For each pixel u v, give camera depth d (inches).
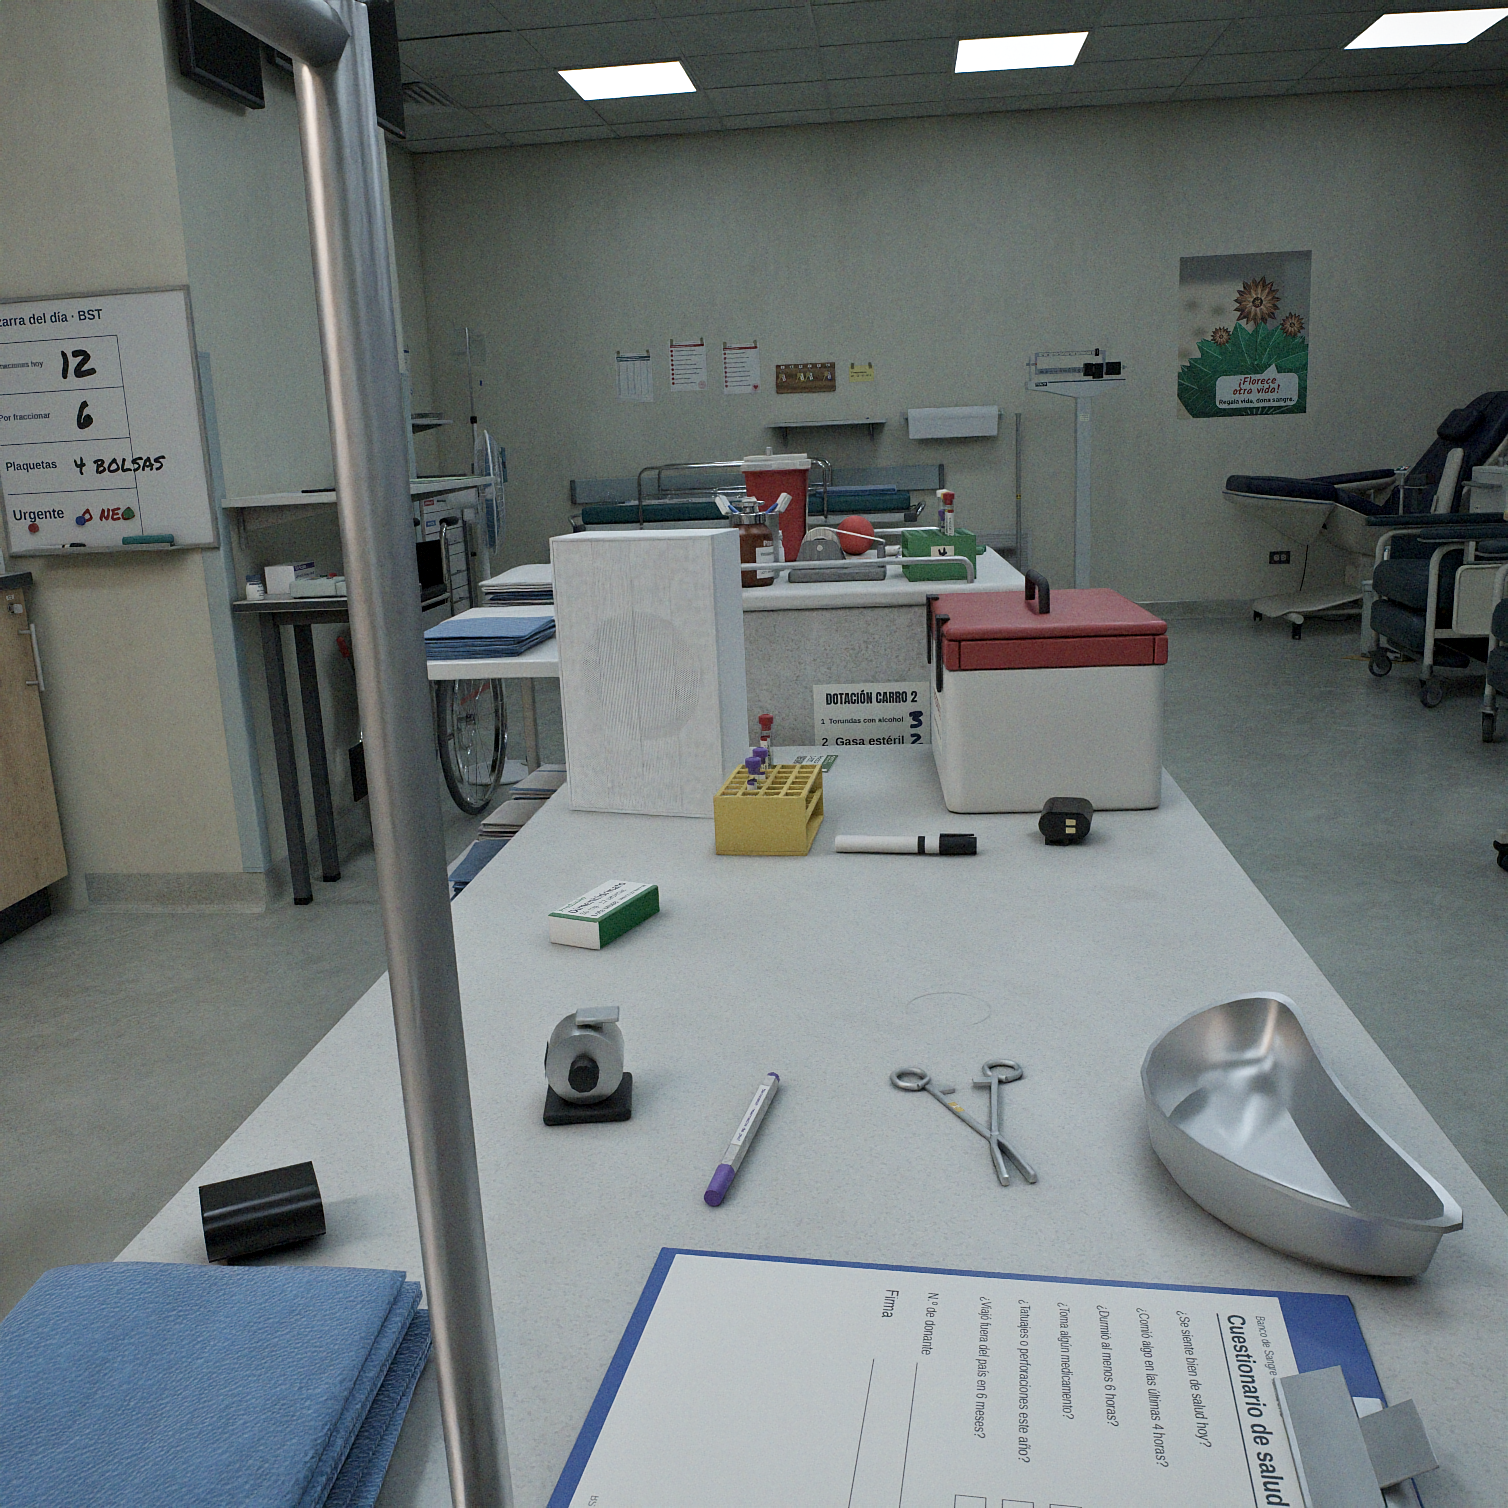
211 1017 112.36
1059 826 50.45
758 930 43.40
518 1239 27.00
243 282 135.53
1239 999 32.62
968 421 301.39
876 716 69.98
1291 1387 21.38
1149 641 53.02
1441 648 215.19
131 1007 115.08
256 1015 112.41
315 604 130.34
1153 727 53.81
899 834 52.97
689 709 55.61
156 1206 83.86
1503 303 288.10
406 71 238.26
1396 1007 103.91
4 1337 21.85
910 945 41.55
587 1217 27.68
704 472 315.40
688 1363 22.87
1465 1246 25.19
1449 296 289.02
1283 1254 25.29
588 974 40.43
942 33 230.48
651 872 49.71
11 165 124.21
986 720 54.23
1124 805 54.59
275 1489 18.35
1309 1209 24.32
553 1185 28.94
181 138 123.65
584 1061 31.21
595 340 311.21
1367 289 290.58
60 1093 99.62
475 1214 12.33
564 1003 38.41
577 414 315.53
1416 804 156.94
